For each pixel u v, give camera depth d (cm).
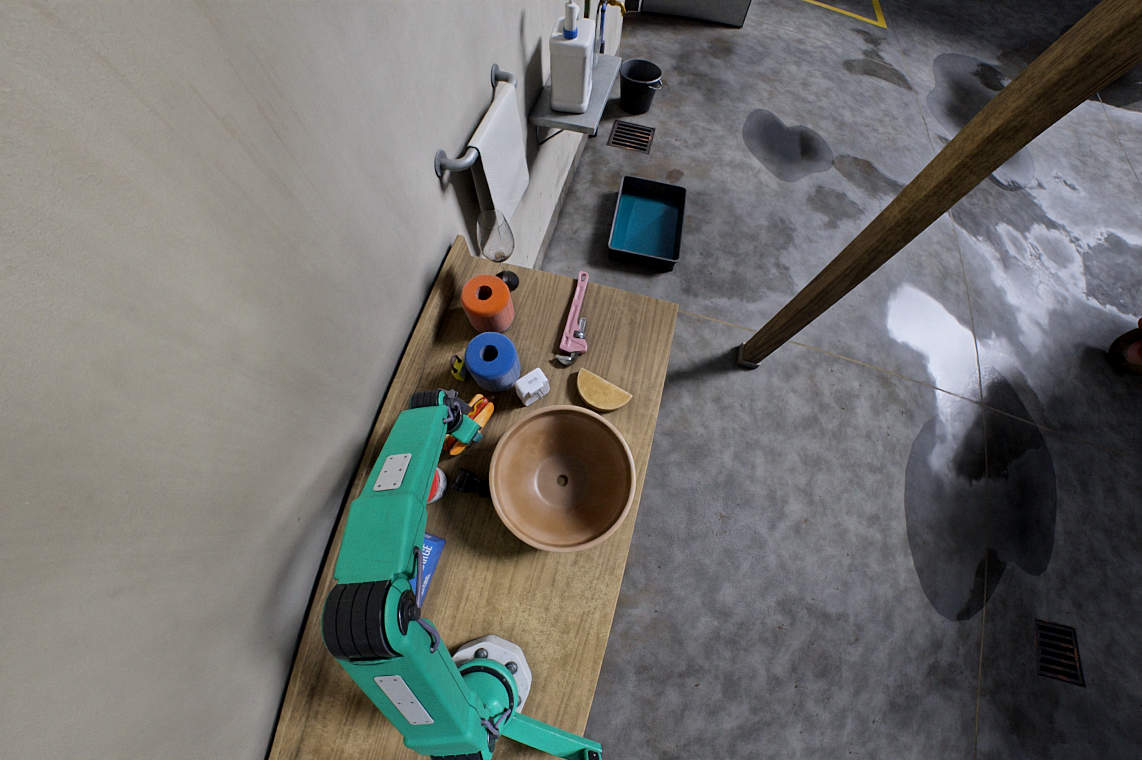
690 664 147.3
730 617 152.9
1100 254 226.8
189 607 40.5
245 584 50.3
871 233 95.9
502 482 72.1
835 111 251.4
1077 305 210.5
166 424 34.6
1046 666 144.4
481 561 76.3
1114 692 141.7
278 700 61.3
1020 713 138.3
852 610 153.6
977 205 232.3
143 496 33.1
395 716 36.9
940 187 71.6
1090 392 190.1
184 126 27.9
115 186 24.4
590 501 77.9
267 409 49.0
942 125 259.9
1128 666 145.1
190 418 37.4
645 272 199.3
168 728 38.5
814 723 139.7
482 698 55.1
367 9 42.3
